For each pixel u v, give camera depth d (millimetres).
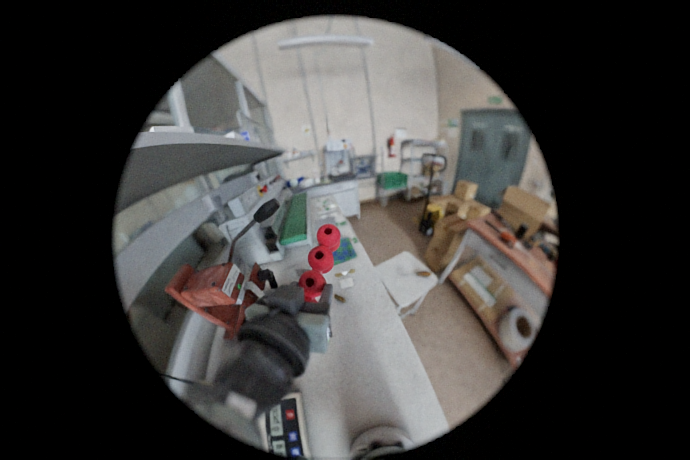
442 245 1095
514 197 436
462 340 652
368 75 1382
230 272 246
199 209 367
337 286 472
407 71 1286
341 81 1436
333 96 1609
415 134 2208
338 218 878
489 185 1532
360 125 2018
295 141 2013
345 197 2197
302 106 1641
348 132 2079
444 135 2057
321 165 2357
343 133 2078
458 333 711
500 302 590
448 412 275
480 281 816
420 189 2771
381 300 396
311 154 2068
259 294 285
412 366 218
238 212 436
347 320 363
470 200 1647
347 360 268
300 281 176
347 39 576
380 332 315
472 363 474
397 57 1087
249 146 334
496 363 357
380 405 161
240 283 271
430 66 1121
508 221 534
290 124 1802
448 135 1955
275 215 624
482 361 440
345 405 173
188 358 181
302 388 213
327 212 974
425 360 653
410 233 1907
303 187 2053
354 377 229
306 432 114
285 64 1067
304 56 1025
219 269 239
